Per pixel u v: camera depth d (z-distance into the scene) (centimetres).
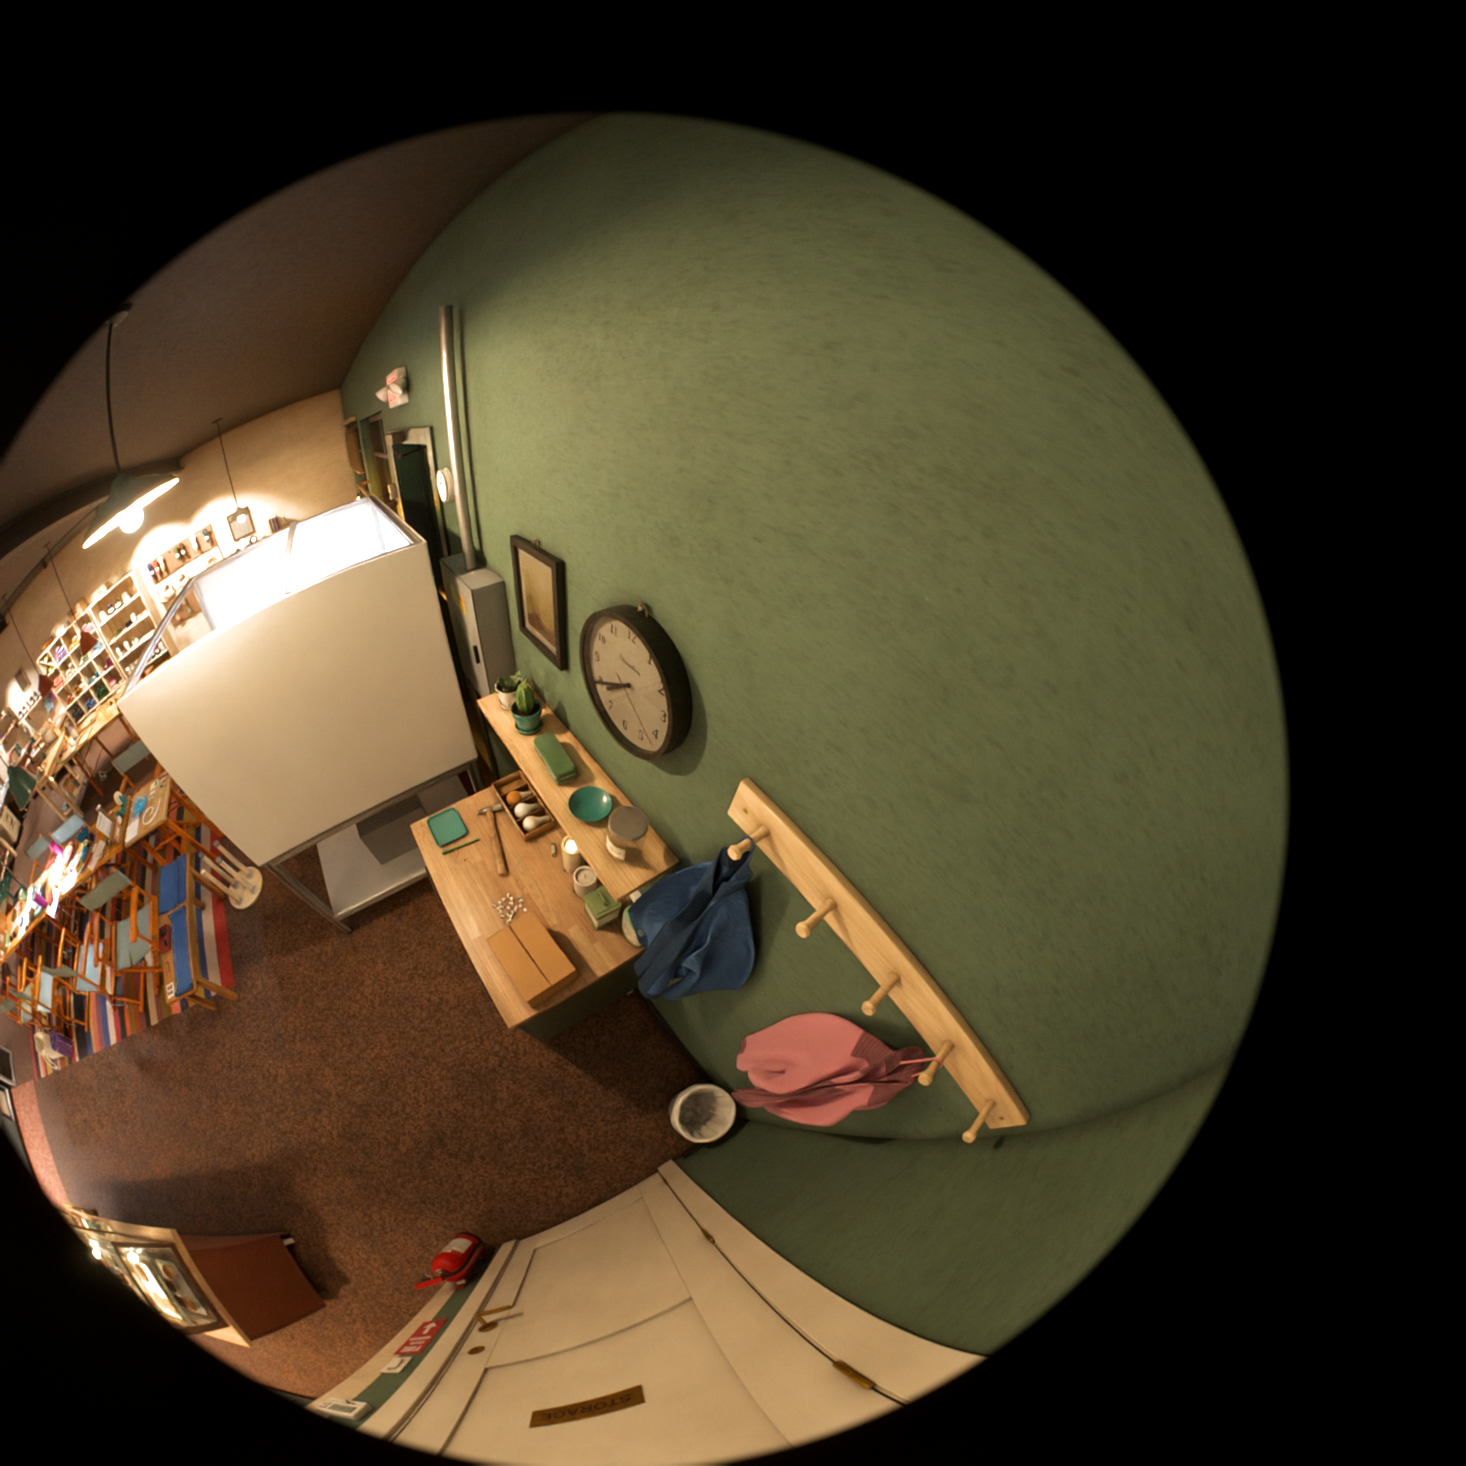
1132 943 15.8
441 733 161.6
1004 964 32.9
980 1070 35.8
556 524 78.8
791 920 70.7
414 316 75.5
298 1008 183.5
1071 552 14.4
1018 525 17.7
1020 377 8.1
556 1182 142.2
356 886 210.2
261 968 194.0
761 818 64.4
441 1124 156.5
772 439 33.1
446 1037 185.4
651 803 100.3
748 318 23.5
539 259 31.8
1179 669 8.1
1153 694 11.6
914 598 30.6
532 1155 150.7
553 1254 94.7
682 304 26.9
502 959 117.6
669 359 34.9
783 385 27.4
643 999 199.5
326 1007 186.8
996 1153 29.1
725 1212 74.5
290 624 96.9
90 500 79.6
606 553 69.9
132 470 124.9
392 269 51.6
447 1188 134.8
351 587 101.8
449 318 56.8
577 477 64.7
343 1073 165.5
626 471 54.3
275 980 191.1
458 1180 138.5
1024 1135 26.7
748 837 63.0
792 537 39.0
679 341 31.8
